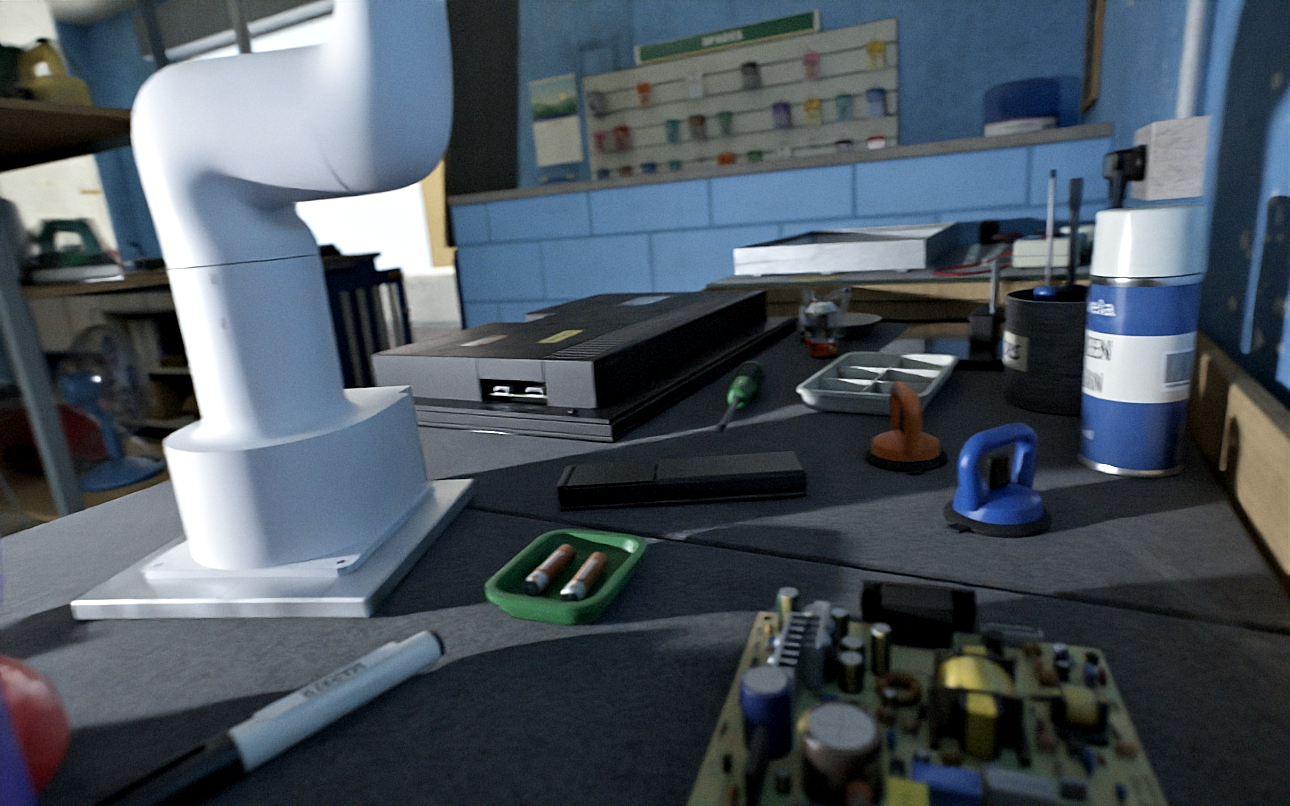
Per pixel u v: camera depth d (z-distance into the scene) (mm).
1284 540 352
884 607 308
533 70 4044
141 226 6231
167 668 347
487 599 386
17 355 1333
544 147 4129
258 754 269
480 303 2545
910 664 297
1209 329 635
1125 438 461
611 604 371
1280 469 361
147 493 606
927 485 482
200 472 396
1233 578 343
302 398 419
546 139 4110
